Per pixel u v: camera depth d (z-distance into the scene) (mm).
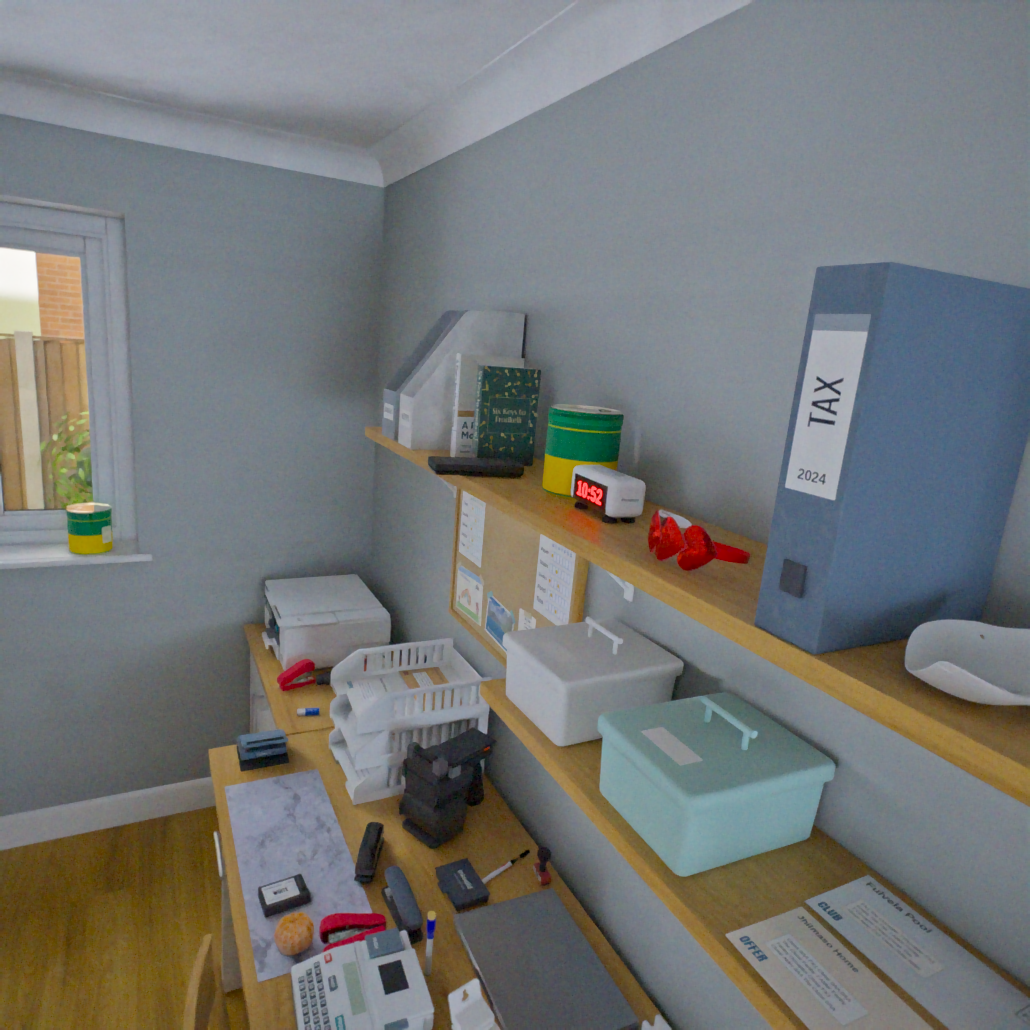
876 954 754
